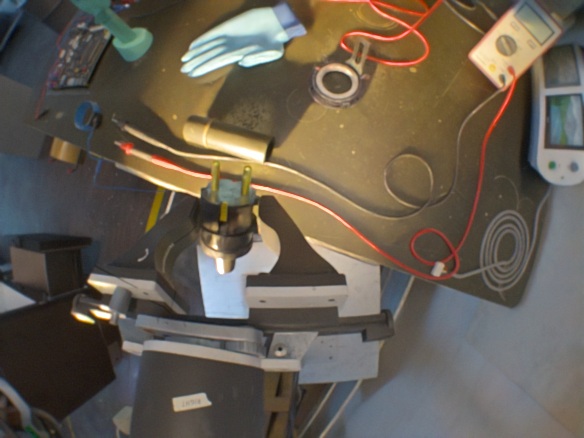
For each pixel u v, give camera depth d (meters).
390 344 0.661
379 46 0.275
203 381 0.065
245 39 0.290
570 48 0.135
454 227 0.264
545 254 0.239
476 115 0.260
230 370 0.072
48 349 0.572
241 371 0.074
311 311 0.099
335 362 0.539
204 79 0.298
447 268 0.265
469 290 0.261
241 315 0.563
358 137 0.278
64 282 0.772
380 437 0.427
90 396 0.709
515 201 0.253
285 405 0.225
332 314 0.098
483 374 0.270
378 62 0.275
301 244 0.122
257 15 0.279
